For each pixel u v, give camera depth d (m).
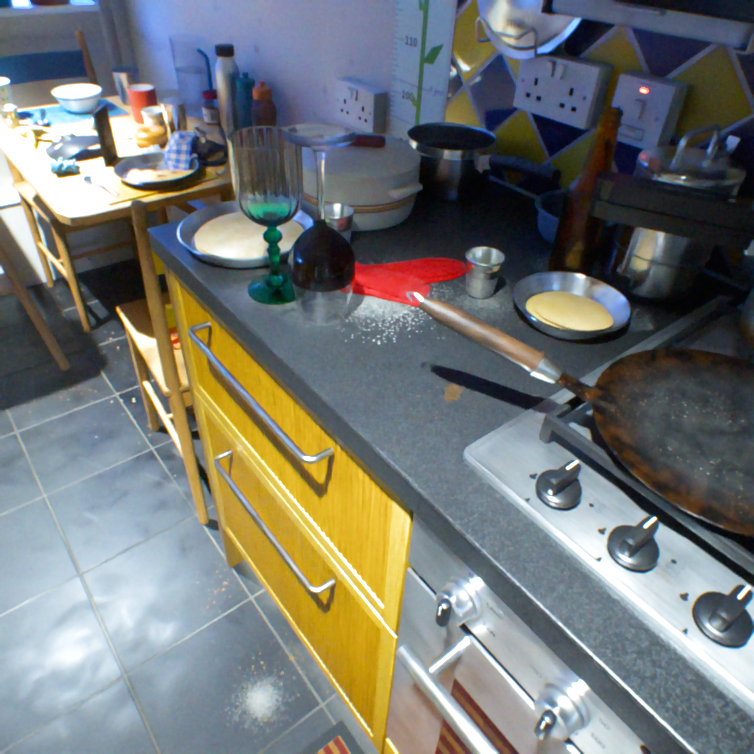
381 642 0.802
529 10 0.884
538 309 0.754
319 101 1.490
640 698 0.401
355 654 0.925
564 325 0.727
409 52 1.187
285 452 0.835
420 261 0.857
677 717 0.393
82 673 1.276
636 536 0.456
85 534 1.546
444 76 1.138
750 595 0.422
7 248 2.340
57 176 1.475
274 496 0.948
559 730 0.472
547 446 0.574
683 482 0.482
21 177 2.169
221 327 0.856
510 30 0.927
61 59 2.118
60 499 1.630
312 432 0.728
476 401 0.631
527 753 0.585
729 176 0.701
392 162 0.893
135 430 1.845
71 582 1.439
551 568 0.477
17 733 1.182
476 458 0.559
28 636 1.333
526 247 0.915
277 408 0.799
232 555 1.464
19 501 1.620
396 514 0.620
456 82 1.111
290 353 0.683
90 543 1.526
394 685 0.825
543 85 0.933
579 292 0.807
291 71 1.538
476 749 0.546
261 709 1.234
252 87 1.602
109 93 2.378
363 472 0.657
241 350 0.822
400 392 0.637
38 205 2.023
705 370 0.600
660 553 0.484
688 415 0.548
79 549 1.511
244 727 1.206
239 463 1.052
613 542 0.473
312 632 1.083
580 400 0.581
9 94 1.741
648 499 0.528
